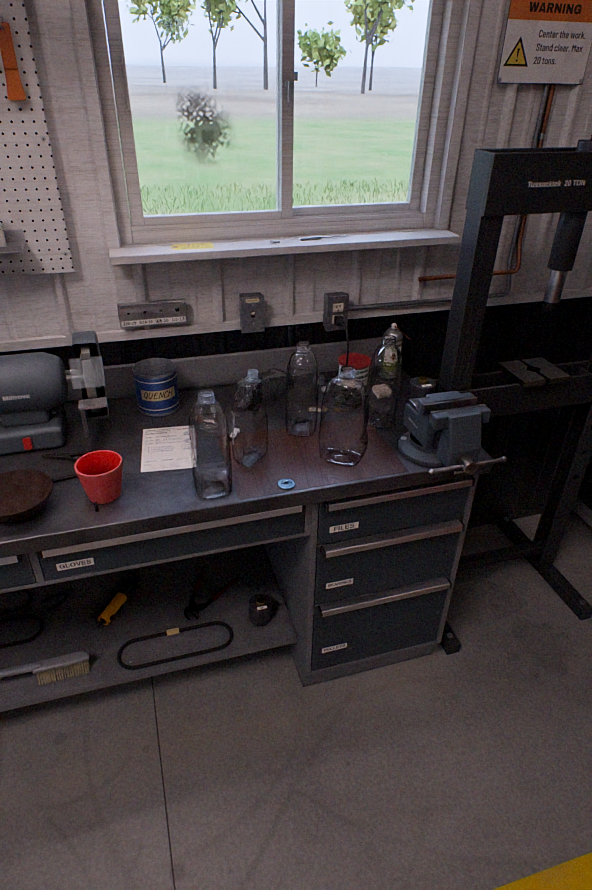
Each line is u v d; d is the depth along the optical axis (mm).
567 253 1711
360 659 1996
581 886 1556
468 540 2680
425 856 1608
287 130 1667
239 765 1806
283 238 1789
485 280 1673
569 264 1730
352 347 2037
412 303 2014
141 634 1971
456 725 1929
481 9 1632
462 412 1461
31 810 1688
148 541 1469
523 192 1554
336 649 1926
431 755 1844
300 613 1883
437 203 1896
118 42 1453
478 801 1731
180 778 1770
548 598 2397
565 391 1973
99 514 1395
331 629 1864
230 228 1758
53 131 1496
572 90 1822
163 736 1879
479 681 2068
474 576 2492
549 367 1962
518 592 2421
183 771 1788
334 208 1860
